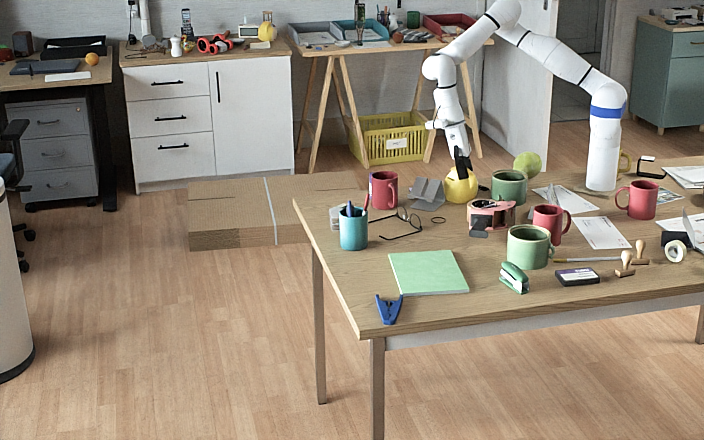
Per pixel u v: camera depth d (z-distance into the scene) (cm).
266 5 515.5
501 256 238.8
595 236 249.6
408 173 509.7
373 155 518.8
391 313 208.6
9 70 449.4
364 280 226.9
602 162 274.7
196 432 290.0
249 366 326.0
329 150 548.6
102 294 378.8
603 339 340.2
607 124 269.7
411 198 267.8
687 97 558.0
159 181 487.6
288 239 422.5
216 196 452.7
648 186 262.9
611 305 225.5
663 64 552.3
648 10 576.5
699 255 237.8
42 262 408.2
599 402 302.5
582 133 574.2
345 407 301.9
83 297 376.4
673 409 298.1
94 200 467.9
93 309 366.7
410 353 332.9
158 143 474.2
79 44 493.3
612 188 279.0
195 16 508.0
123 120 520.8
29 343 330.7
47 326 354.2
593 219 260.5
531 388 310.8
